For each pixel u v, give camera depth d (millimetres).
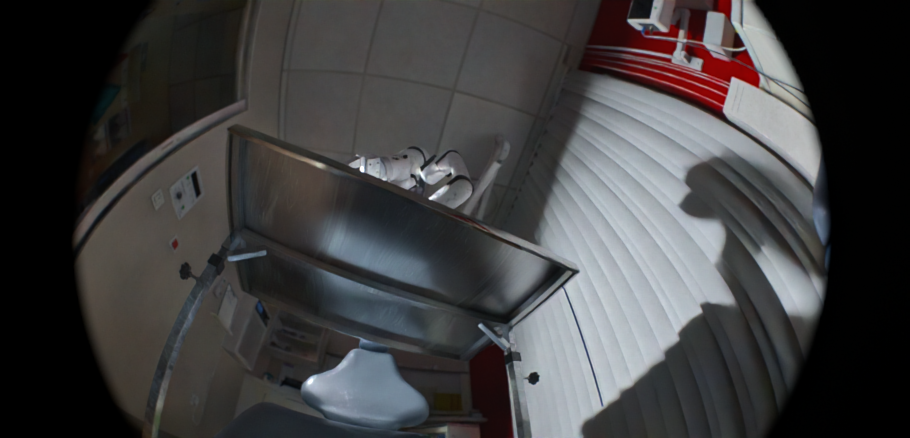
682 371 463
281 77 1445
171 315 679
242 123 1197
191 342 828
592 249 1103
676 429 364
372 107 1719
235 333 1302
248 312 1483
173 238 728
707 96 516
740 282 339
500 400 1819
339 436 395
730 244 406
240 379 1364
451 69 1572
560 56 1474
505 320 842
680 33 504
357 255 648
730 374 280
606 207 1045
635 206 866
